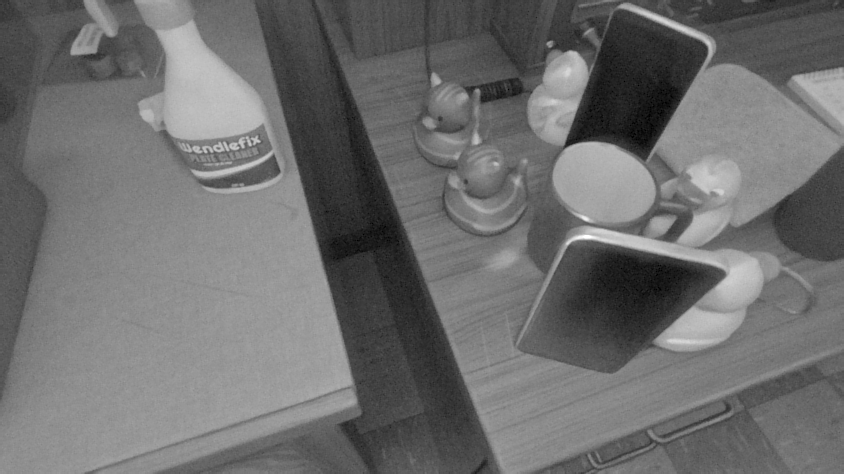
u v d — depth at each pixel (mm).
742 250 416
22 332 364
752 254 327
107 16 310
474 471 625
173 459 313
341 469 684
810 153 470
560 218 338
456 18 569
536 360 361
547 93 480
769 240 422
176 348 356
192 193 441
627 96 381
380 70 559
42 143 478
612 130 411
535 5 482
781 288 395
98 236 414
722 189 353
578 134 440
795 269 405
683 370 356
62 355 354
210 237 413
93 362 351
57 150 473
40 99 516
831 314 382
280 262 399
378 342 1154
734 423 1047
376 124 507
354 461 666
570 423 335
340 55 575
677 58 335
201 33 584
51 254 404
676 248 222
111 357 353
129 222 423
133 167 460
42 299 380
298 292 383
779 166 460
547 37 516
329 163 998
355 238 1229
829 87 523
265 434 323
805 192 393
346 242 1230
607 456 1010
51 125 493
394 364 1123
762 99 515
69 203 435
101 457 314
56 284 387
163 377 344
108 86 528
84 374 346
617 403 343
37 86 528
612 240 225
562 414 339
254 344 358
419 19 554
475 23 583
